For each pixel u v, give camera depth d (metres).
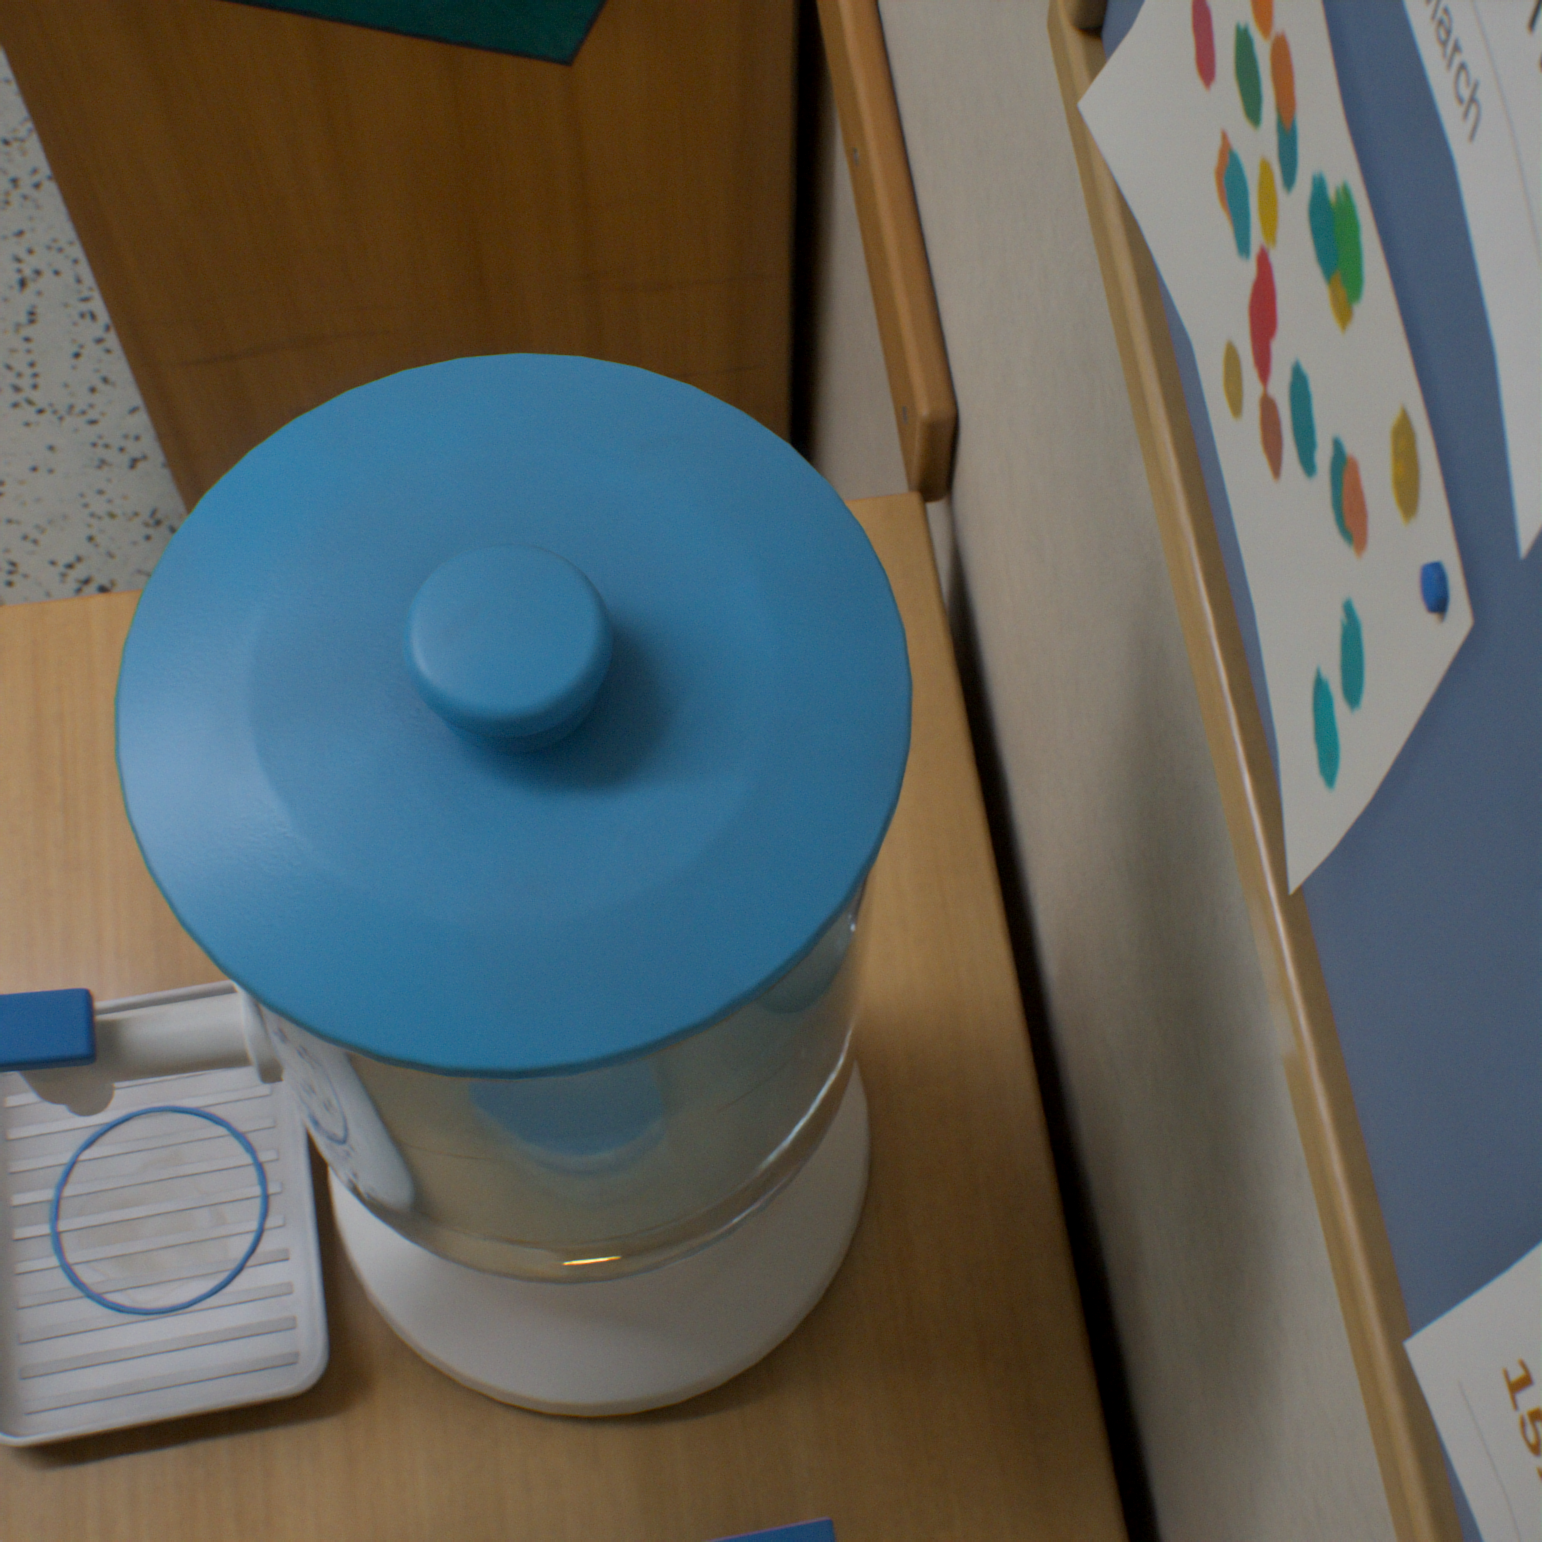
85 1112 0.874
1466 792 0.480
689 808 0.651
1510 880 0.464
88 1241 1.001
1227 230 0.581
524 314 1.524
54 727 1.083
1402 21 0.461
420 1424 0.981
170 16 1.269
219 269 1.446
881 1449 0.980
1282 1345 0.743
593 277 1.502
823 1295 1.001
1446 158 0.448
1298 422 0.544
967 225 1.010
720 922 0.644
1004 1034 1.040
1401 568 0.491
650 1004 0.638
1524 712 0.446
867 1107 1.023
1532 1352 0.473
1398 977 0.538
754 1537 0.924
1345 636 0.533
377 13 1.259
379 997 0.637
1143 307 0.660
